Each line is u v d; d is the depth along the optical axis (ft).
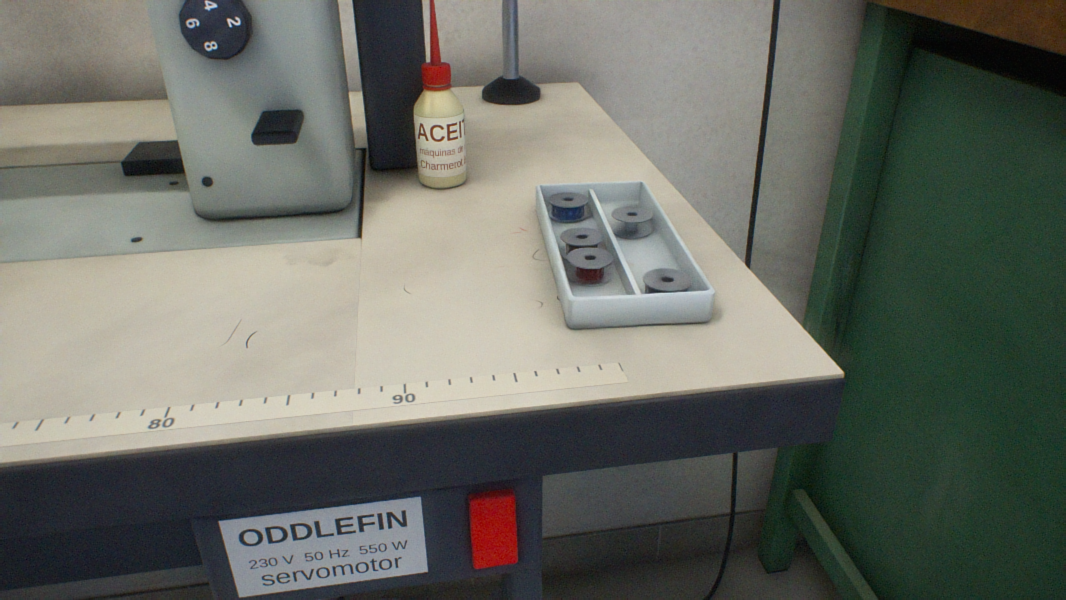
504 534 1.207
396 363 1.184
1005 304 2.405
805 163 3.131
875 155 2.929
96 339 1.243
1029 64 2.819
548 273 1.448
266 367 1.174
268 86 1.523
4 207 1.725
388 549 1.219
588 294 1.356
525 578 2.740
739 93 2.936
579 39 2.734
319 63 1.521
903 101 2.811
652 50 2.798
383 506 1.174
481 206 1.734
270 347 1.223
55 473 0.996
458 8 2.613
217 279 1.425
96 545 2.464
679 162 3.032
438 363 1.184
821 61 2.931
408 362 1.186
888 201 2.948
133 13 2.452
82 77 2.516
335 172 1.633
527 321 1.294
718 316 1.309
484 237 1.588
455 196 1.786
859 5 2.851
